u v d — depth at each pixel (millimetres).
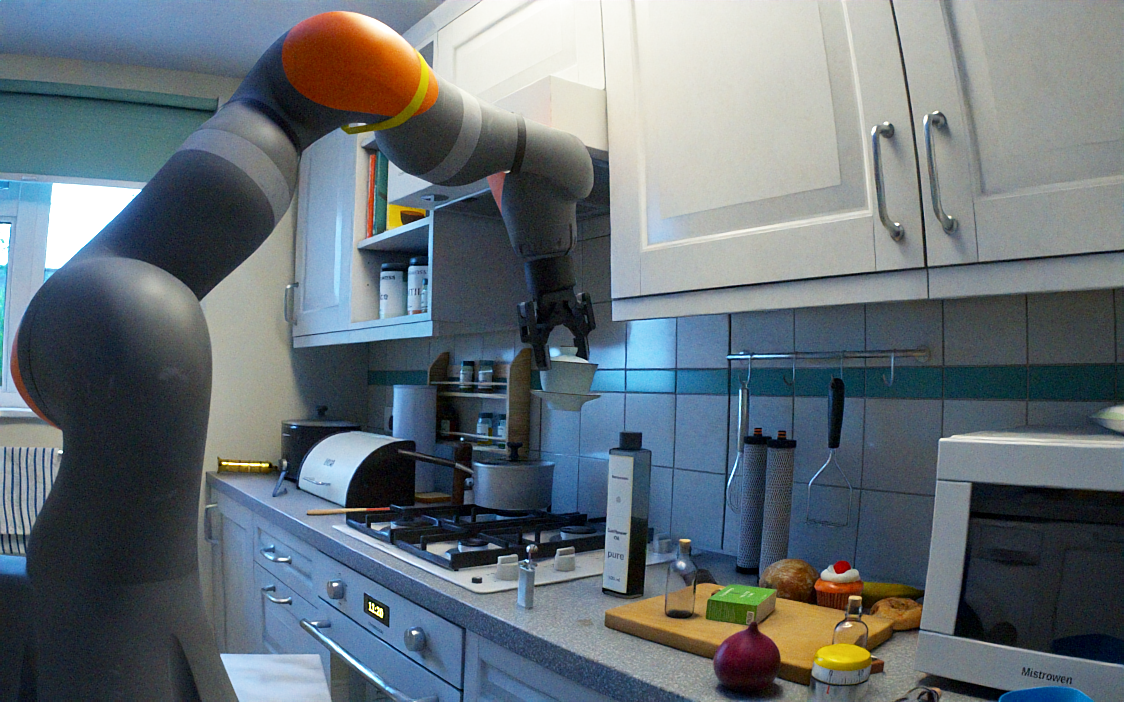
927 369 1035
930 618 657
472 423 2201
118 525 603
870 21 805
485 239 1860
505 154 1014
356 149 2205
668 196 1145
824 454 1207
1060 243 604
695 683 748
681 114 1117
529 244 1124
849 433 1164
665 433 1552
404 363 2577
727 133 1036
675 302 1134
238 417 2594
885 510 1088
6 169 2186
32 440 2247
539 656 934
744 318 1379
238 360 2598
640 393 1624
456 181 1027
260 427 2632
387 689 1197
